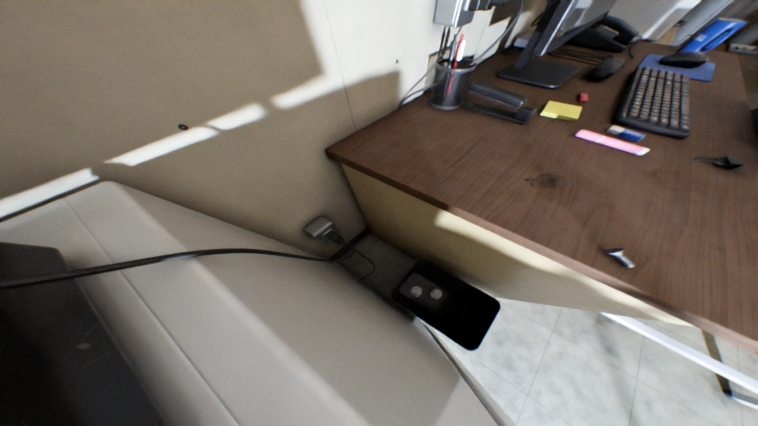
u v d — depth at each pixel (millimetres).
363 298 428
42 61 132
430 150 370
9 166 149
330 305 235
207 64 189
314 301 213
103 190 178
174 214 204
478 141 386
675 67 594
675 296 218
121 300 123
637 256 245
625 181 321
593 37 683
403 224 544
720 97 489
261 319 122
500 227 271
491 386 680
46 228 155
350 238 887
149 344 110
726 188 311
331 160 422
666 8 723
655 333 603
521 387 679
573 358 725
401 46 351
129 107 172
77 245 146
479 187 314
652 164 345
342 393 103
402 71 397
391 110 459
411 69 413
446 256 583
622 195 303
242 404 95
